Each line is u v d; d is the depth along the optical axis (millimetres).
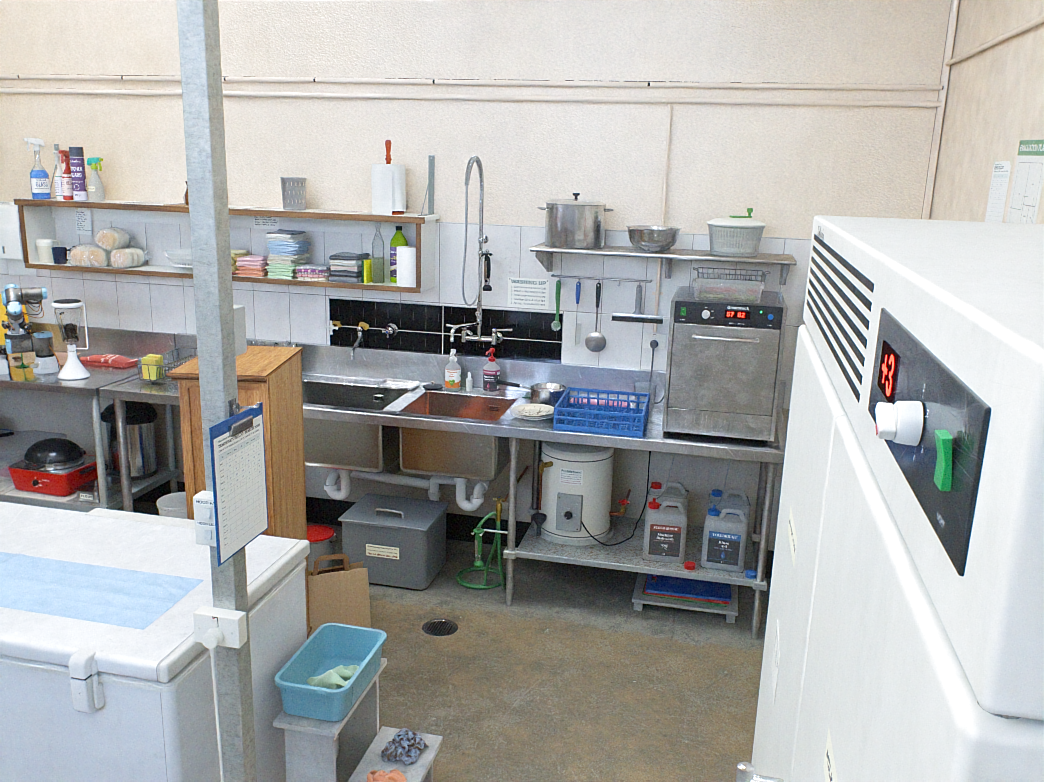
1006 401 441
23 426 5503
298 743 2586
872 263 878
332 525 5170
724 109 4185
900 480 666
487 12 4319
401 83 4472
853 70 4027
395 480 4754
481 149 4480
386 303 4779
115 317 5169
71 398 5376
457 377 4625
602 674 3750
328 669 2816
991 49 3309
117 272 4820
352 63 4523
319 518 5185
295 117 4655
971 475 478
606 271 4478
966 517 481
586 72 4283
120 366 4913
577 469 4232
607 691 3631
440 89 4455
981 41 3458
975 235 1142
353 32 4485
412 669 3744
